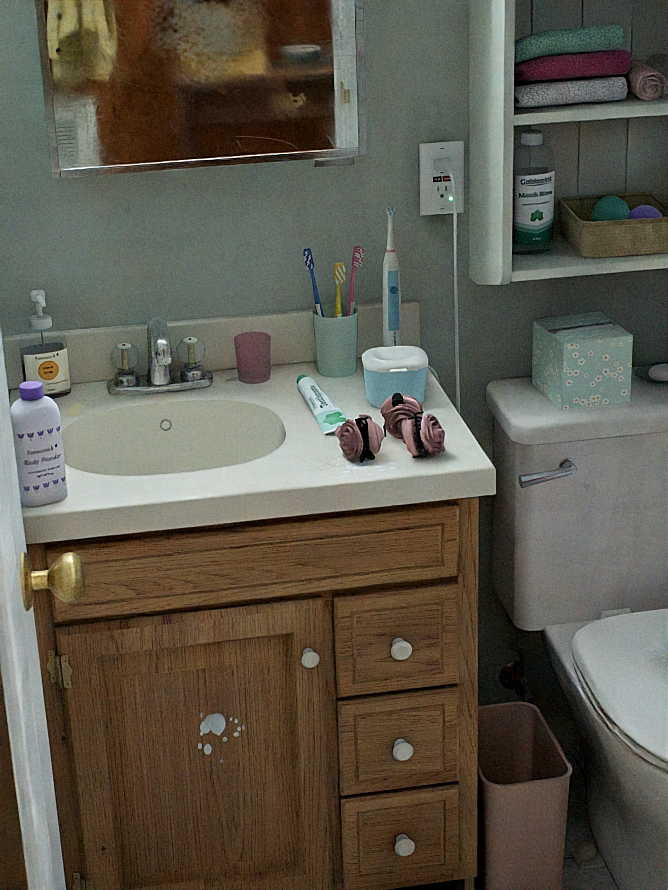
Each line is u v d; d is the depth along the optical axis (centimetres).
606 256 254.8
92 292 260.1
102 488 227.4
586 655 256.6
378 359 248.0
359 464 232.0
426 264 267.9
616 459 264.5
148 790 243.7
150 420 257.0
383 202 262.7
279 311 266.7
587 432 260.5
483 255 259.6
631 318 277.9
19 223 253.9
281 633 237.5
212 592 233.5
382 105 256.6
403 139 259.3
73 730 237.7
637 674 250.7
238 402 256.1
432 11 252.4
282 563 233.6
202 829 248.0
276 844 251.3
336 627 239.3
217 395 257.4
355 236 264.0
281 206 260.0
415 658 243.3
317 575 235.3
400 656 239.5
